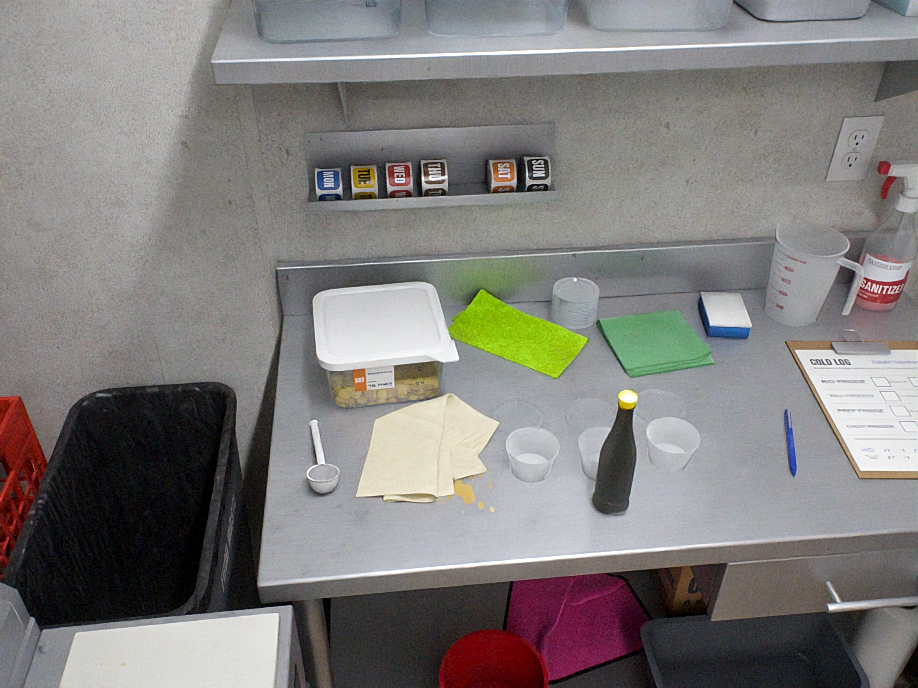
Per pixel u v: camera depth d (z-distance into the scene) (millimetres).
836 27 1041
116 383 1558
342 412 1278
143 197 1345
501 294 1505
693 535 1091
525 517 1113
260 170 1336
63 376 1536
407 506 1127
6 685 905
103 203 1343
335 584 1040
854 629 1601
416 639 1704
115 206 1349
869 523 1110
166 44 1209
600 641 1700
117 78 1230
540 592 1790
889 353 1392
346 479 1166
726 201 1469
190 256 1417
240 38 1000
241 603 1568
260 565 1049
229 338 1526
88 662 936
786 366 1375
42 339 1484
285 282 1440
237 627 971
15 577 1207
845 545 1106
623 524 1104
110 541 1578
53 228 1360
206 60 1228
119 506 1639
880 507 1132
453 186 1376
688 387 1331
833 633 1595
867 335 1445
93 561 1491
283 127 1301
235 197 1362
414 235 1440
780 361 1386
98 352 1513
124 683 916
